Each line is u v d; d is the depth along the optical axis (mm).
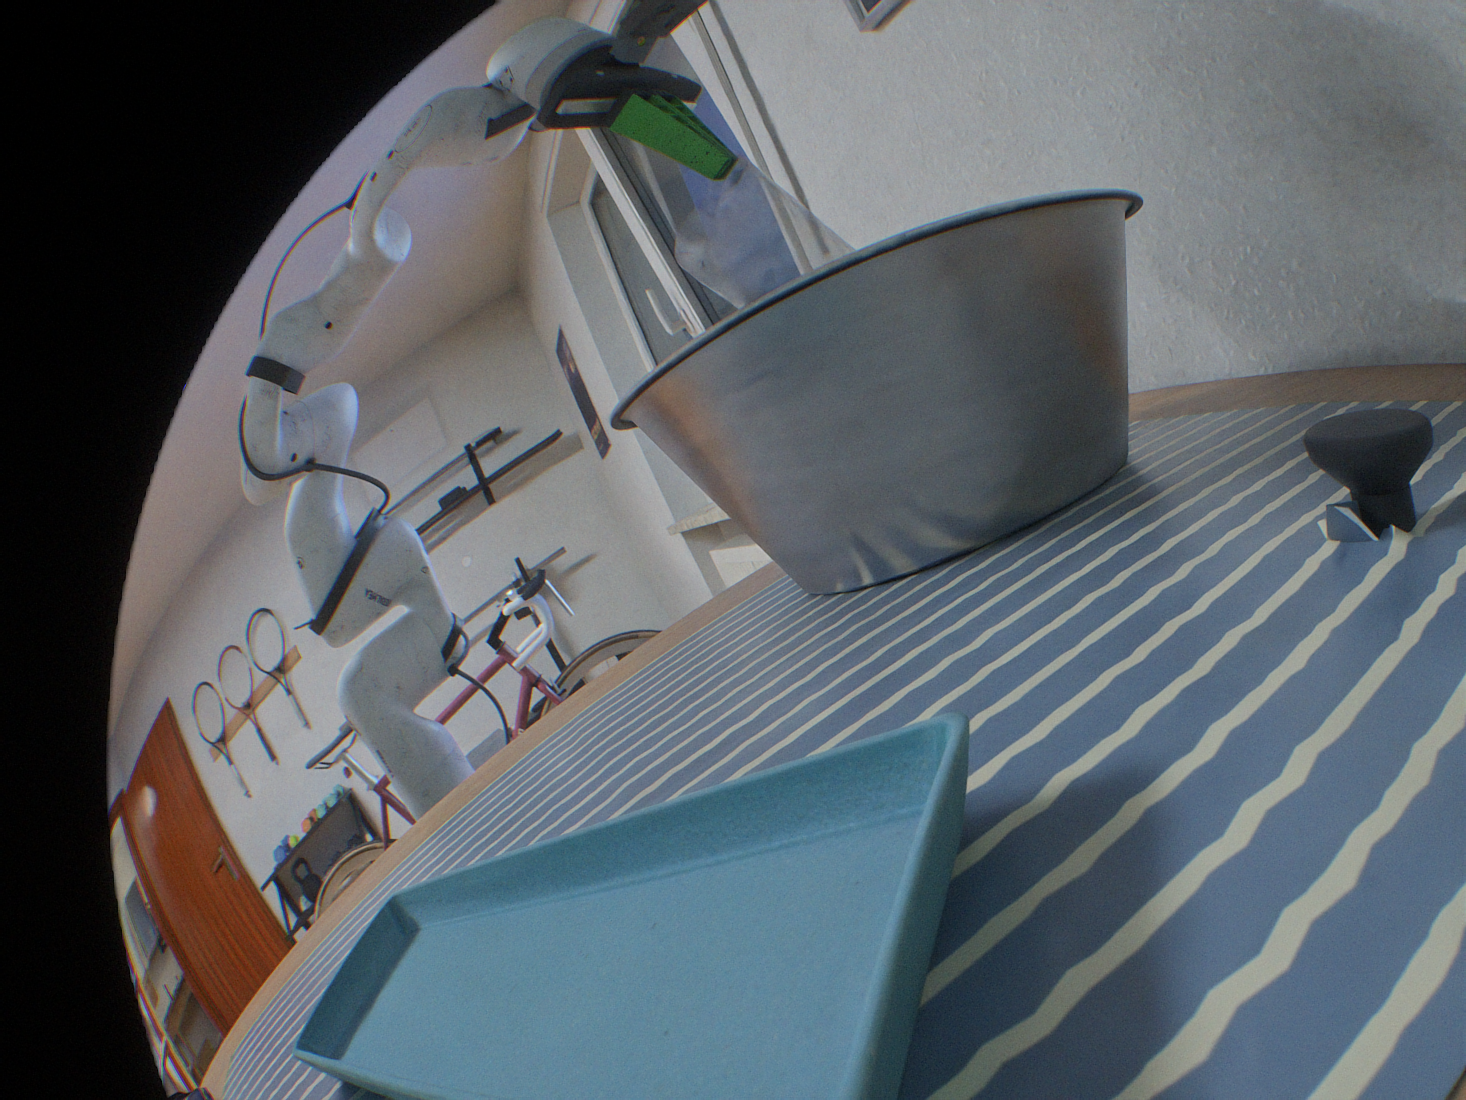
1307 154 343
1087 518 302
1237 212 417
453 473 2693
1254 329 479
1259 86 323
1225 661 167
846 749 152
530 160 1436
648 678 386
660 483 2202
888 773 151
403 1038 156
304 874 2499
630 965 146
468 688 1600
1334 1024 85
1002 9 384
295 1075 176
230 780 2095
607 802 248
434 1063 140
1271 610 179
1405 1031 79
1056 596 239
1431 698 127
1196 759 141
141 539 695
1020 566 278
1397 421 169
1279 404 382
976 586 279
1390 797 112
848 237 748
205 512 1427
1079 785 149
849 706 227
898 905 102
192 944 1781
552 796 288
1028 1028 104
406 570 570
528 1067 127
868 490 292
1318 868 107
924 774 149
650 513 2541
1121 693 173
